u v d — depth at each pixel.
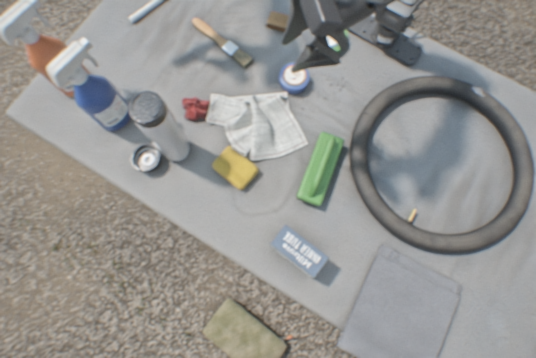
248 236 0.822
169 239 1.547
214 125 0.889
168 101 0.904
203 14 0.970
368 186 0.811
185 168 0.861
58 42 0.776
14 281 1.498
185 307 1.478
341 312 0.782
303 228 0.827
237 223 0.829
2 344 1.438
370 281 0.789
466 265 0.809
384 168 0.865
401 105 0.907
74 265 1.516
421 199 0.847
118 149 0.871
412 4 0.765
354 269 0.805
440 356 0.762
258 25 0.962
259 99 0.894
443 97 0.914
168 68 0.928
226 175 0.830
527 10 1.854
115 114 0.825
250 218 0.832
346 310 0.783
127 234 1.550
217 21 0.964
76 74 0.682
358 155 0.829
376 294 0.783
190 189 0.848
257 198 0.844
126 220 1.566
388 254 0.804
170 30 0.956
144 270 1.513
